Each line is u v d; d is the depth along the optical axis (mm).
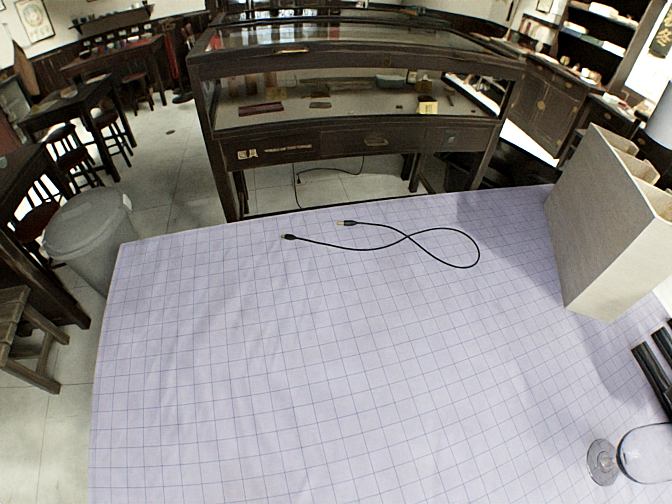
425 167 2226
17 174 956
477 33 3564
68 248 967
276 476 340
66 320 1180
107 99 2981
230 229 622
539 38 2693
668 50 1381
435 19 3156
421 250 600
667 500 256
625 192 382
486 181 1610
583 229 504
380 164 2217
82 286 1434
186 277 540
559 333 477
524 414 388
